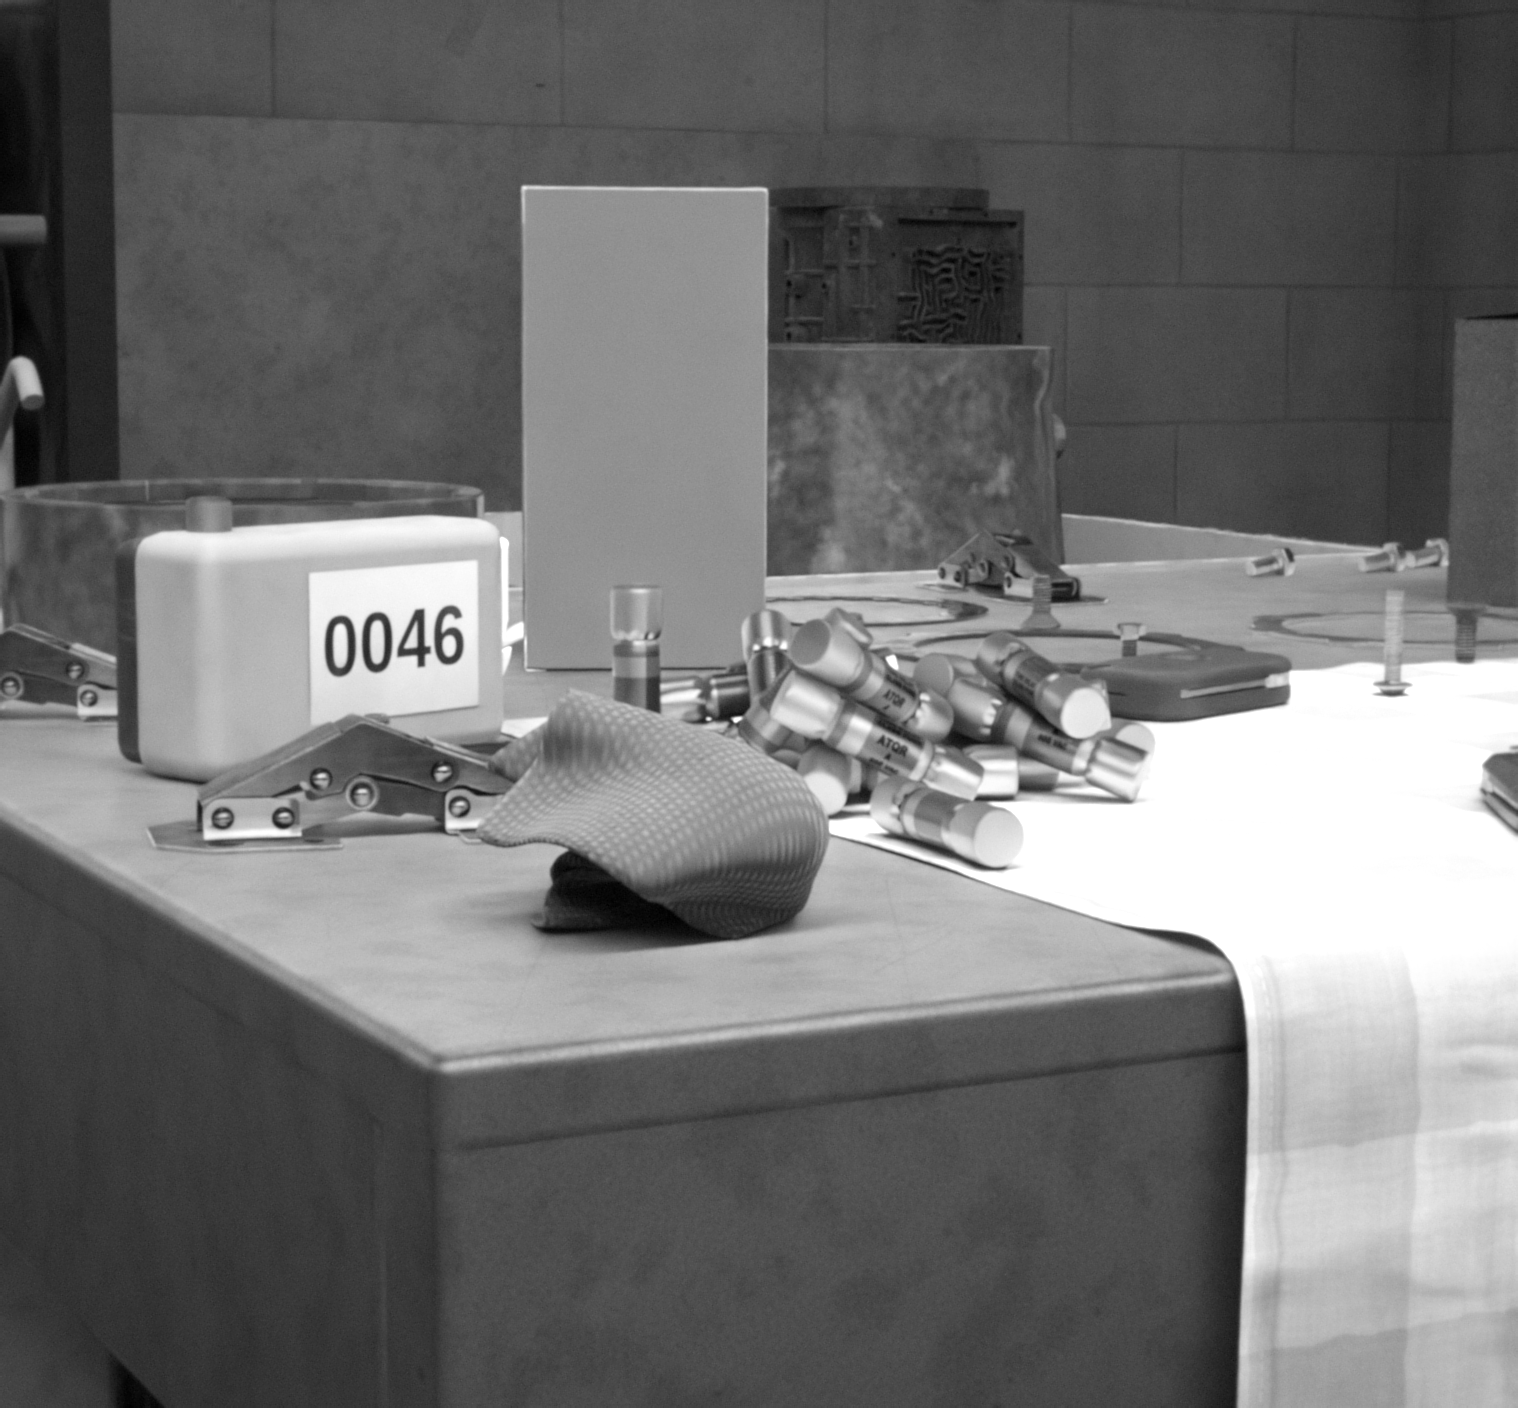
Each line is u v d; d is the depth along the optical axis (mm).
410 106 4194
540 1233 549
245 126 4069
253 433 4119
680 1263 563
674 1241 562
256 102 4097
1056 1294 601
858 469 1609
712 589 1087
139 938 689
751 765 635
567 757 645
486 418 4266
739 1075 563
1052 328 4691
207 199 4056
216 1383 658
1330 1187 619
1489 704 999
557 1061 547
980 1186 590
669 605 1085
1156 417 4794
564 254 1067
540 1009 569
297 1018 598
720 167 4385
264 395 4120
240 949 630
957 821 706
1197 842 743
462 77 4223
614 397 1075
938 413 1626
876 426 1615
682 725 644
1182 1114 610
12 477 2567
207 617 818
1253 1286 612
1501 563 1324
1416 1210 629
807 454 1614
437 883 691
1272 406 4890
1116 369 4751
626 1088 553
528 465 1074
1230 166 4805
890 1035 577
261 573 828
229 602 821
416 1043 548
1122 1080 602
